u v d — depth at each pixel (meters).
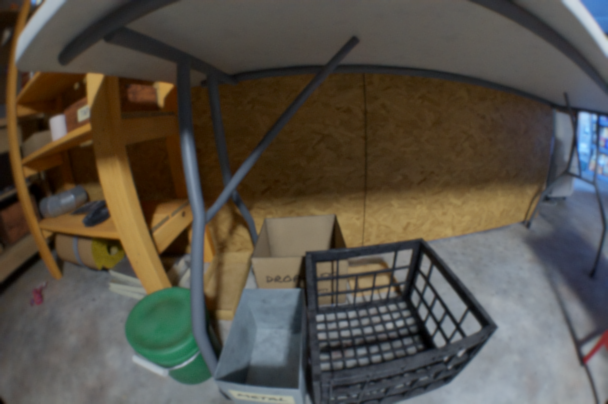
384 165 0.738
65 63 0.128
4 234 0.372
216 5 0.189
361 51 0.432
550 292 0.374
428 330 0.427
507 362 0.261
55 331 0.296
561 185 0.874
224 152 0.478
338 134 0.705
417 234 0.833
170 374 0.303
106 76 0.295
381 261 0.775
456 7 0.172
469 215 0.807
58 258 0.697
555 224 0.711
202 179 0.756
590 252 0.389
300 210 0.795
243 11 0.218
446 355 0.217
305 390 0.314
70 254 0.574
